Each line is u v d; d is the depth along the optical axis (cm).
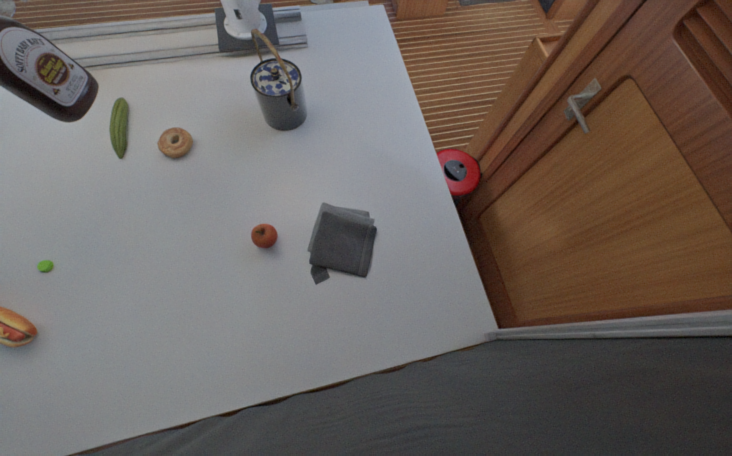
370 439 26.8
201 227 77.9
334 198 83.3
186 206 79.5
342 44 102.3
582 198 99.8
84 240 74.7
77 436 61.7
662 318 34.3
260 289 73.9
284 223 79.9
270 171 84.6
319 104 93.4
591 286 103.0
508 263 148.3
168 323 69.9
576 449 17.4
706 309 71.1
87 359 66.3
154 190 80.3
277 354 69.4
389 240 80.4
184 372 66.8
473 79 223.6
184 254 75.4
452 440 22.0
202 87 92.4
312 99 93.8
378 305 74.6
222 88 92.8
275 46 98.2
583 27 87.2
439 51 230.5
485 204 156.4
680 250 75.0
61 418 62.5
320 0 236.8
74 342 67.2
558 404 23.2
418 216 83.3
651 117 75.6
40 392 63.7
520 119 119.5
